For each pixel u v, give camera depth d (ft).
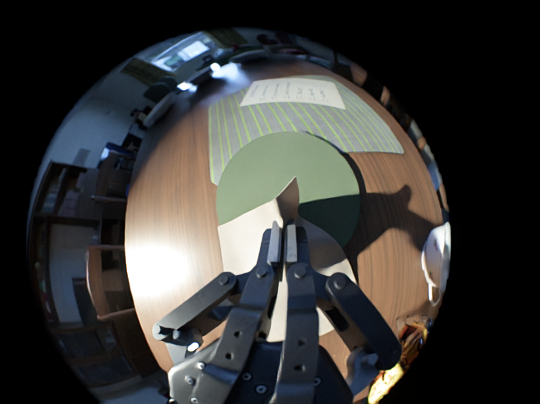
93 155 3.038
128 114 4.511
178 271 0.732
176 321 0.178
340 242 0.370
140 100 4.139
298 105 0.416
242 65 0.642
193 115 0.825
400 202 0.229
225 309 0.238
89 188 2.818
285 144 0.450
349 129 0.310
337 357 0.315
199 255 0.657
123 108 3.747
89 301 2.123
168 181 0.840
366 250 0.328
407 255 0.209
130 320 3.438
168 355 0.861
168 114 1.169
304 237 0.242
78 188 2.358
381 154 0.249
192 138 0.768
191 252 0.684
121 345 2.695
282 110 0.461
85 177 2.491
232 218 0.557
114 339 2.567
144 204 1.016
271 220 0.358
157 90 2.175
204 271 0.639
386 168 0.250
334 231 0.381
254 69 0.556
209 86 0.828
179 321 0.177
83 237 3.054
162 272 0.816
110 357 1.867
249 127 0.547
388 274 0.265
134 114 4.613
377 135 0.226
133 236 1.115
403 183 0.200
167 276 0.786
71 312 1.451
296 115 0.429
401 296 0.203
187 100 0.985
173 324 0.175
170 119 1.071
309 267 0.177
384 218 0.285
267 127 0.502
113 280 1.487
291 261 0.200
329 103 0.324
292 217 0.303
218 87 0.742
